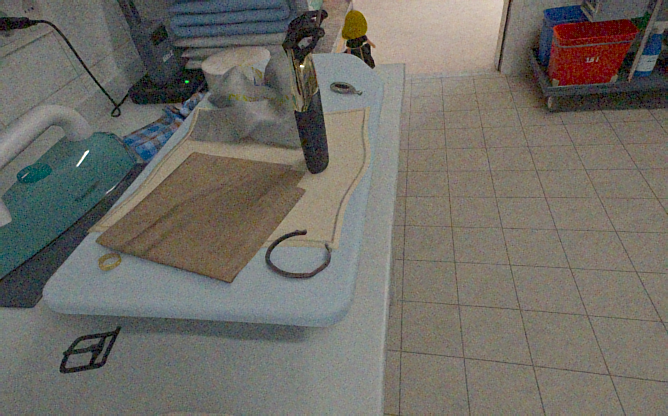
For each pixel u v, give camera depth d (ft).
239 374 1.410
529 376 4.270
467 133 7.633
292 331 1.504
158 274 1.394
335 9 4.874
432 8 12.897
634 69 6.996
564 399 4.086
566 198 6.072
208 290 1.313
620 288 4.900
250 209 1.563
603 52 6.972
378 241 1.781
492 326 4.707
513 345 4.521
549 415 3.998
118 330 1.555
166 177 1.805
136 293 1.345
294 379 1.371
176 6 3.424
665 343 4.391
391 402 4.224
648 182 6.120
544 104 8.015
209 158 1.884
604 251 5.306
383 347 1.418
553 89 7.341
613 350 4.384
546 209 5.955
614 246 5.347
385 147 2.316
